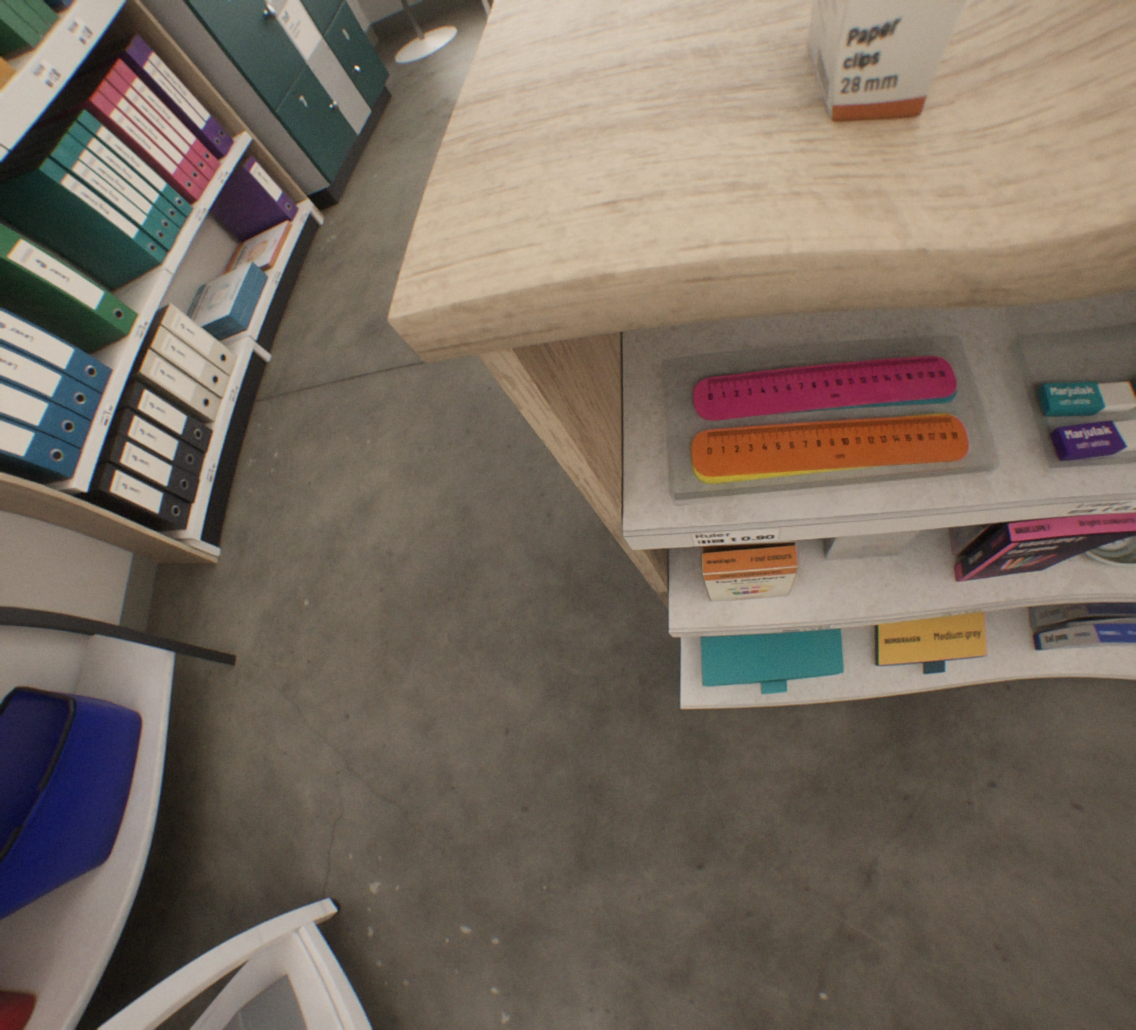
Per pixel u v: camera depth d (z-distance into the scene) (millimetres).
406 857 1025
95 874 989
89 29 1110
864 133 159
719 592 578
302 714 1223
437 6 2673
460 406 1392
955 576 539
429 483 1337
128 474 1195
